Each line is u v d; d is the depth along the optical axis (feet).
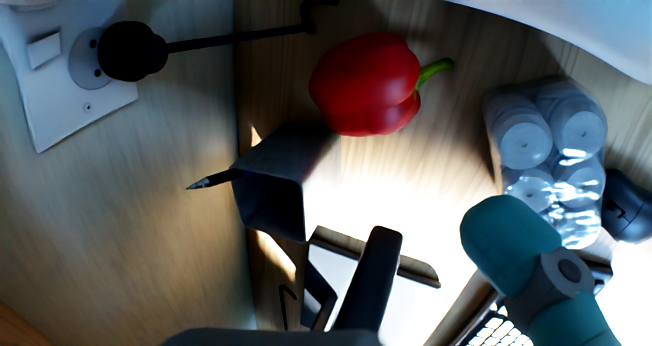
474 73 0.704
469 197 0.896
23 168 0.401
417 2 0.665
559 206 0.596
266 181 0.984
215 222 1.177
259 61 0.920
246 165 0.768
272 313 1.850
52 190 0.488
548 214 0.618
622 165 0.625
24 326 0.356
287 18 0.809
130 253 0.767
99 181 0.611
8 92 0.324
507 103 0.572
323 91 0.660
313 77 0.695
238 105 1.047
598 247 0.781
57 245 0.521
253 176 0.902
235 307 1.627
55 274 0.519
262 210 0.956
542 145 0.508
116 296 0.740
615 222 0.619
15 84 0.333
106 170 0.624
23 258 0.419
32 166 0.424
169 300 1.004
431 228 1.016
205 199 1.064
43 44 0.334
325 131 0.934
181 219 0.960
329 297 1.347
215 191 1.112
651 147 0.548
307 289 1.441
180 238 0.982
